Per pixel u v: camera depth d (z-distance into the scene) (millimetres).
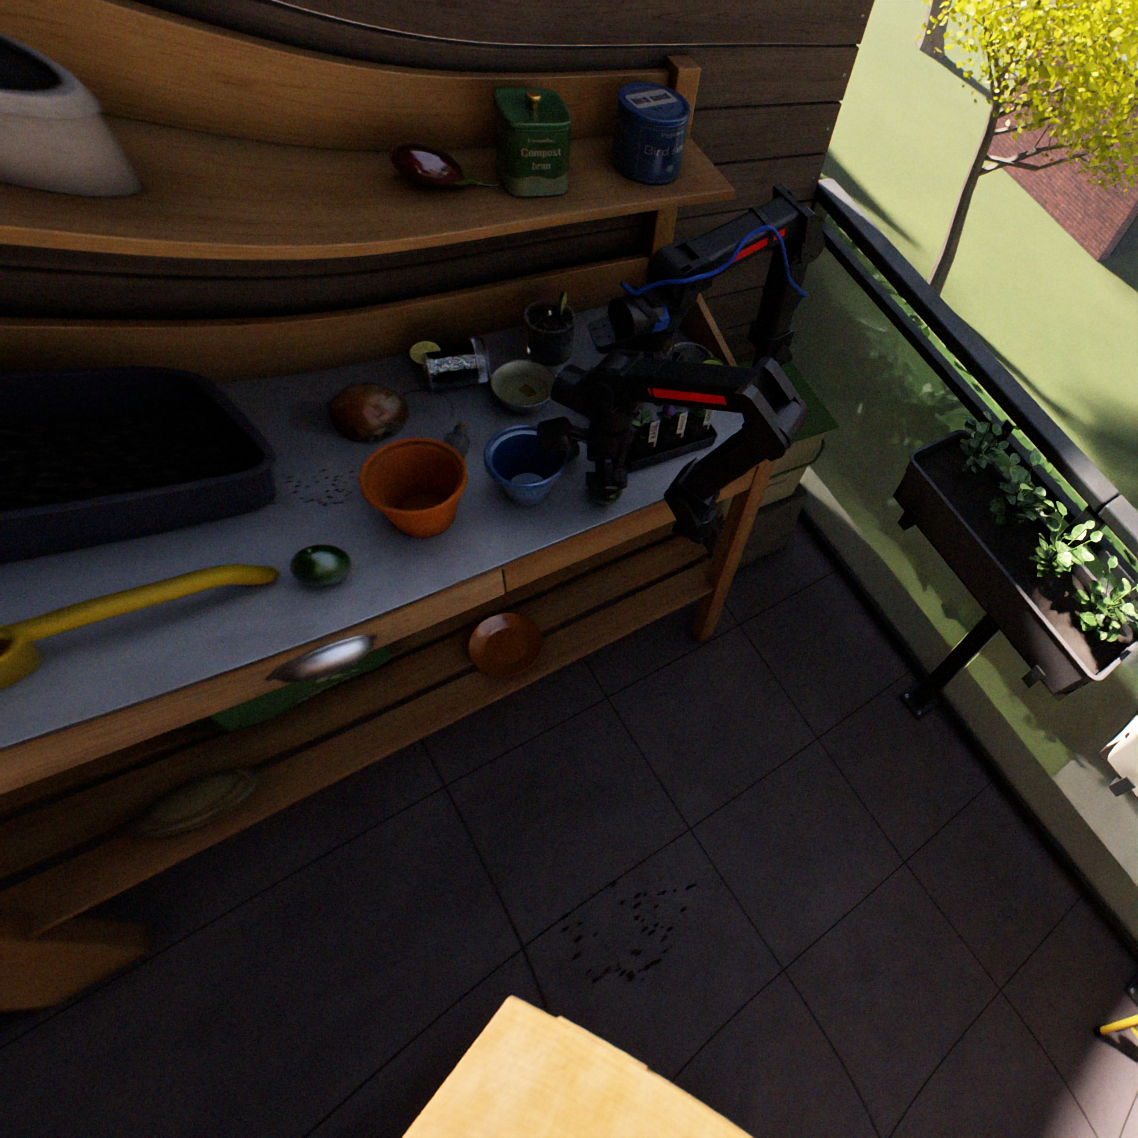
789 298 1411
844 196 1759
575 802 1758
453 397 1285
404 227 981
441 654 1553
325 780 1373
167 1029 1450
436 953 1526
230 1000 1466
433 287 1281
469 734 1752
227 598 999
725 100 1397
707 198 1278
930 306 1638
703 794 1885
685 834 1813
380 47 987
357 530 1094
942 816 2089
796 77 1465
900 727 2197
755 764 1980
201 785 1295
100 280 1057
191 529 1035
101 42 899
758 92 1433
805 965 1740
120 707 928
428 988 1503
